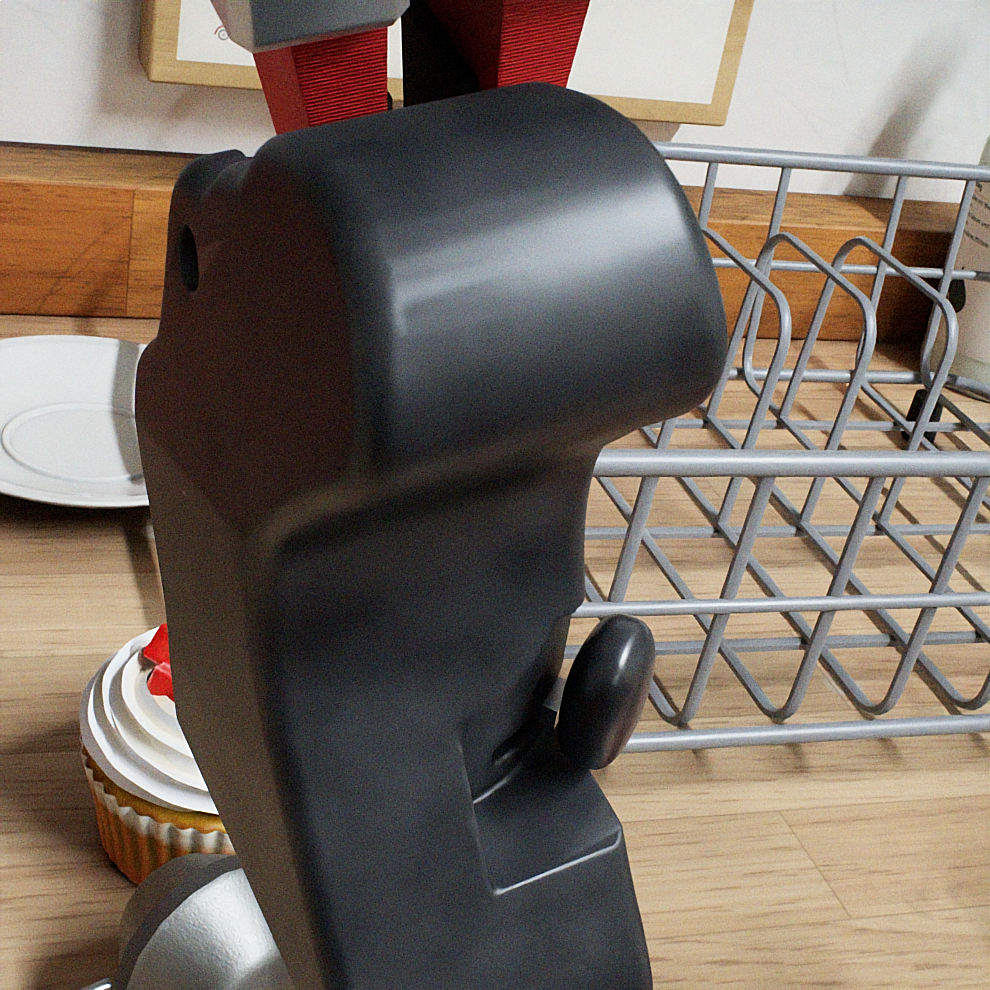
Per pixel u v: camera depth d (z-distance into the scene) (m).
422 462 0.102
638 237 0.104
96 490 0.529
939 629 0.563
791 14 0.739
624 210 0.104
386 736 0.142
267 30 0.129
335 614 0.135
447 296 0.099
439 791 0.145
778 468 0.399
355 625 0.137
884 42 0.759
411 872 0.146
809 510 0.561
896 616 0.566
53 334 0.646
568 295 0.102
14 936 0.376
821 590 0.573
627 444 0.647
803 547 0.598
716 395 0.622
